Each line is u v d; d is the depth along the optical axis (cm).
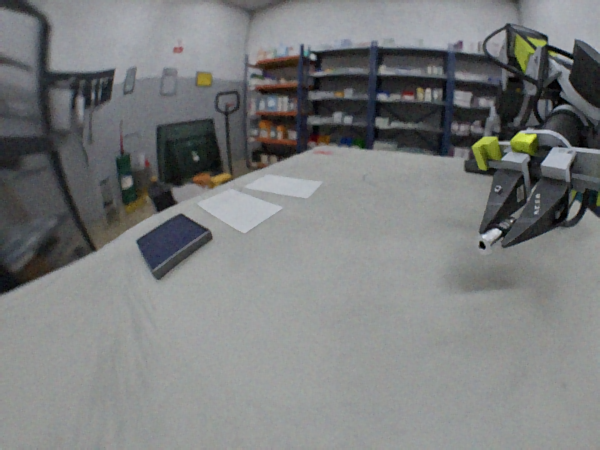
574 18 89.3
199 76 233.7
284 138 298.3
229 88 309.1
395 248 20.0
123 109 83.3
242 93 345.7
